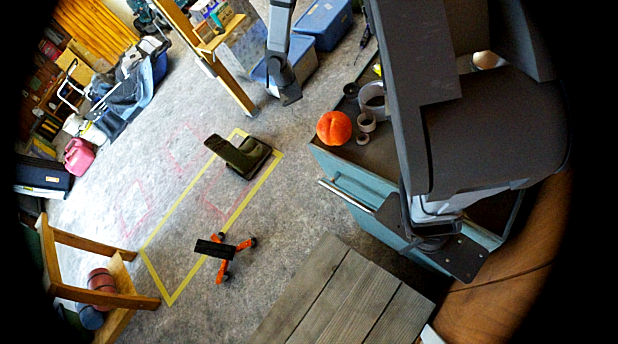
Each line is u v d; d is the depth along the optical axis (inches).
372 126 22.74
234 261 64.79
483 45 5.10
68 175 121.59
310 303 46.17
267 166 76.19
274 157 76.84
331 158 23.86
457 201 7.09
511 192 16.09
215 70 72.42
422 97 4.23
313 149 25.22
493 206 16.21
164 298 67.36
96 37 178.06
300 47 81.48
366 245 54.04
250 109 87.83
